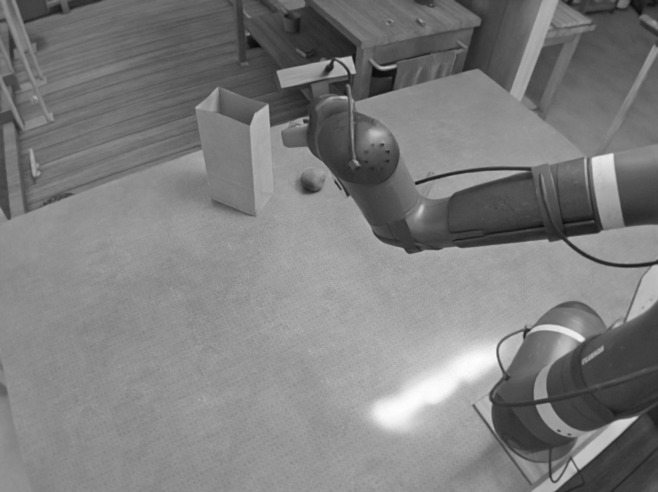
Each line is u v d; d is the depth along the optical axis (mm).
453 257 1292
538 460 947
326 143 625
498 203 569
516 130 1655
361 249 1293
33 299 1142
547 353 700
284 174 1452
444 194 1436
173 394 1023
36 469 892
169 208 1349
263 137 1203
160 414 993
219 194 1345
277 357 1092
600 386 400
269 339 1119
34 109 2778
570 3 3785
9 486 1481
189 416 996
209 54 3191
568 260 1306
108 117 2736
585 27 2126
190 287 1194
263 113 1150
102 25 3449
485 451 977
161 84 2955
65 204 1341
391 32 1739
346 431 996
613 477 1610
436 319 1173
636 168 469
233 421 996
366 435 992
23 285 1165
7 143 2474
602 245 1348
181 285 1196
